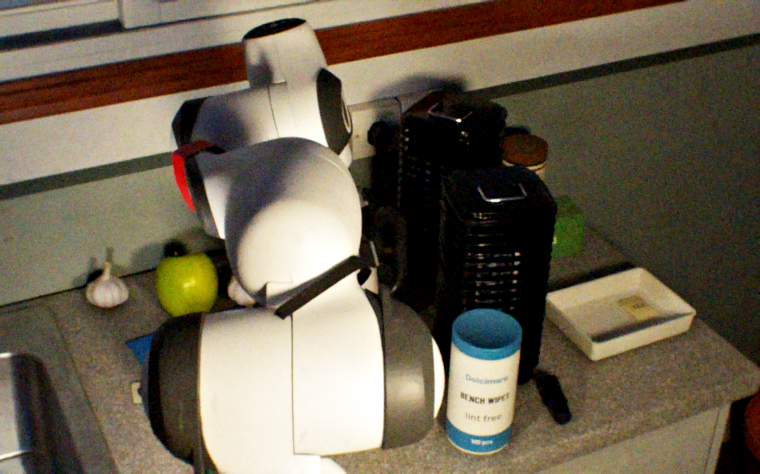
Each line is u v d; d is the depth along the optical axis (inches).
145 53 62.29
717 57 82.70
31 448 64.62
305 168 33.57
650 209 87.75
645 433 62.35
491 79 74.15
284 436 30.59
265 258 31.53
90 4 61.50
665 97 82.33
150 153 65.44
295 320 31.14
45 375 60.73
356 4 66.80
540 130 78.37
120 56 61.71
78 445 55.61
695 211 90.34
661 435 63.16
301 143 35.63
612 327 64.58
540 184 56.20
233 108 43.56
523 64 74.75
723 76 83.99
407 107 70.76
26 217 63.89
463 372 53.35
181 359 30.37
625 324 64.85
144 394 31.05
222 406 30.22
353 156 70.76
